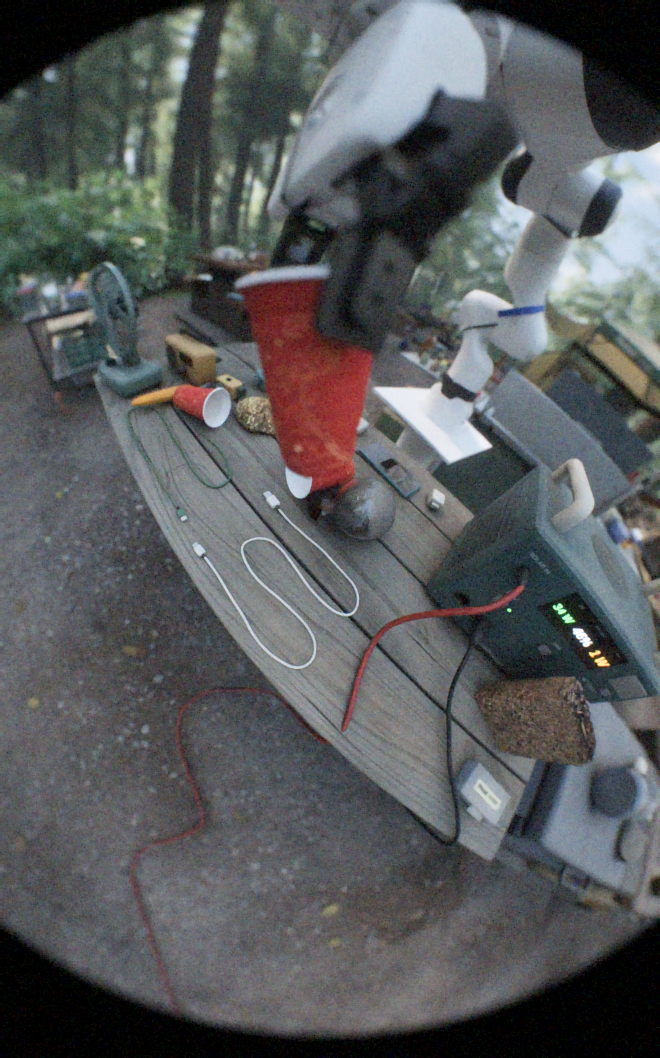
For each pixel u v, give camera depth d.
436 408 0.662
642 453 0.605
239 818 0.520
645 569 1.091
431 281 14.388
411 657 0.310
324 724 0.235
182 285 3.805
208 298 2.326
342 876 0.435
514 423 0.968
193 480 0.373
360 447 0.547
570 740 0.155
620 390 2.934
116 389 0.417
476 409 1.063
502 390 0.936
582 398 0.717
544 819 0.169
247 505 0.377
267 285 0.073
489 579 0.268
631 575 0.235
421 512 0.489
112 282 0.277
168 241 2.934
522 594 0.241
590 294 5.358
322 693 0.256
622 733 0.259
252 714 0.769
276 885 0.379
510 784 0.214
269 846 0.478
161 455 0.381
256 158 7.036
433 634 0.339
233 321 2.248
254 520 0.366
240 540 0.341
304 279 0.069
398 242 0.055
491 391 4.826
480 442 0.729
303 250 0.115
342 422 0.126
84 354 1.148
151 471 0.357
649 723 1.048
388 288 0.066
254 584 0.312
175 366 0.508
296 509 0.400
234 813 0.527
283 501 0.401
